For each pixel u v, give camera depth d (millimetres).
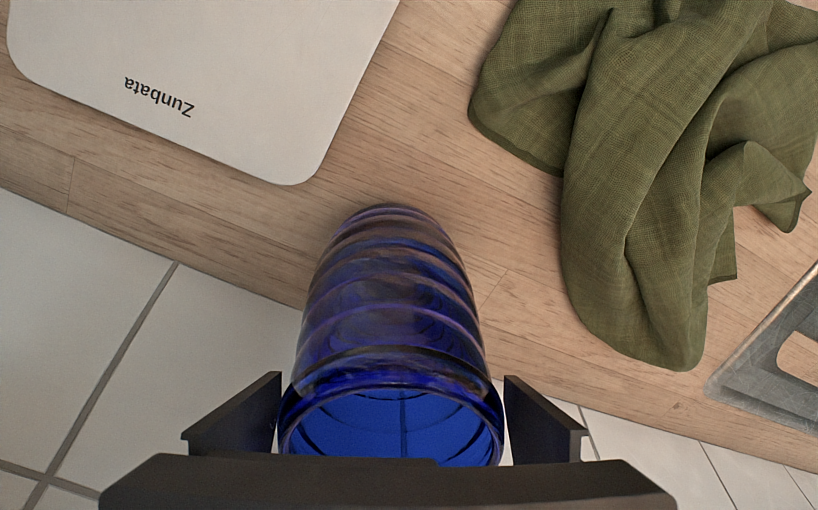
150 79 211
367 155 255
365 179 261
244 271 287
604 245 246
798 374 367
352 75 216
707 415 383
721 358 347
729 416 387
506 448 286
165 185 257
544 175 265
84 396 184
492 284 299
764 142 248
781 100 225
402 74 235
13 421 160
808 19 214
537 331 320
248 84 215
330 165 257
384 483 83
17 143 238
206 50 206
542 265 294
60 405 175
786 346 347
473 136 252
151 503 71
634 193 232
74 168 248
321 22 204
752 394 371
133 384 202
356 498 76
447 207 272
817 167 268
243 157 233
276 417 167
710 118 218
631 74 209
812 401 385
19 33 194
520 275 297
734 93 216
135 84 211
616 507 75
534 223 280
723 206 239
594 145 232
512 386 166
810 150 249
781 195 255
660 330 280
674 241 243
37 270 220
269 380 159
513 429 162
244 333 263
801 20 213
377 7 202
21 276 212
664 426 385
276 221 271
